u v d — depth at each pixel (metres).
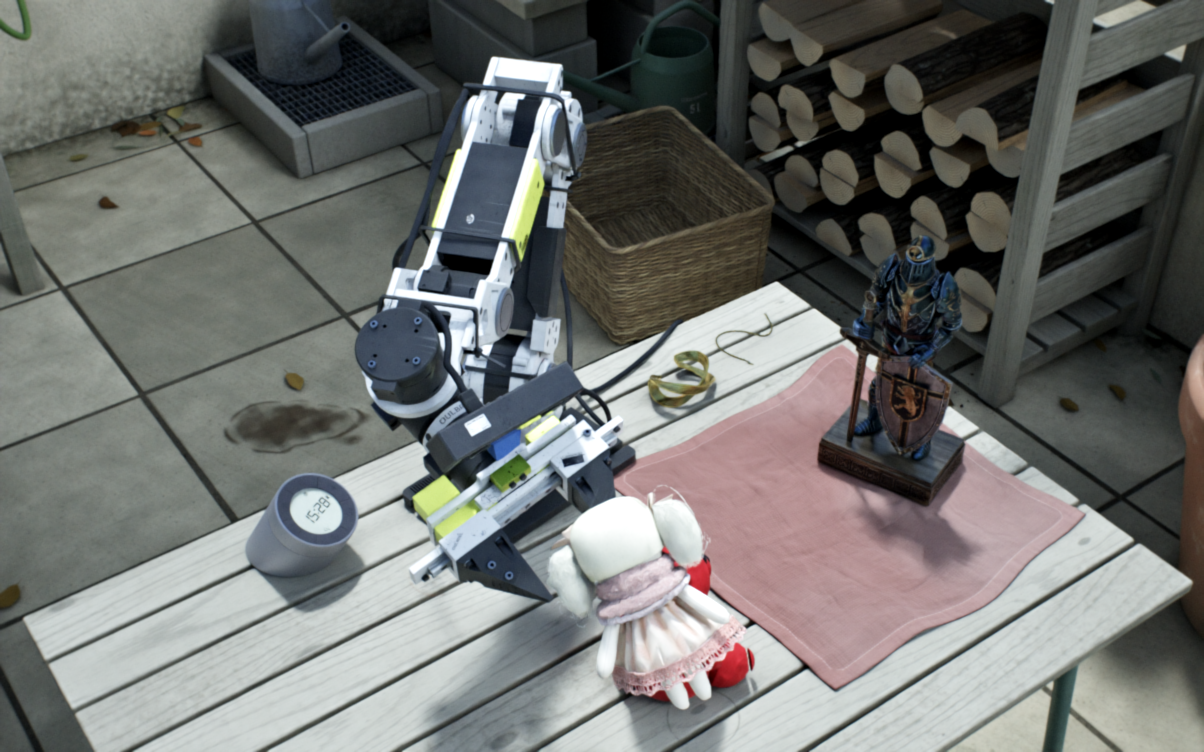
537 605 1.398
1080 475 2.569
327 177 3.328
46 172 3.342
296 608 1.391
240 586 1.413
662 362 1.671
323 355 2.834
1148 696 2.206
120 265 3.067
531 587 1.108
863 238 2.857
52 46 3.327
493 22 3.431
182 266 3.062
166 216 3.206
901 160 2.725
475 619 1.379
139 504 2.526
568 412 1.586
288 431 2.664
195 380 2.778
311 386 2.763
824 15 2.833
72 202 3.249
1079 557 1.438
